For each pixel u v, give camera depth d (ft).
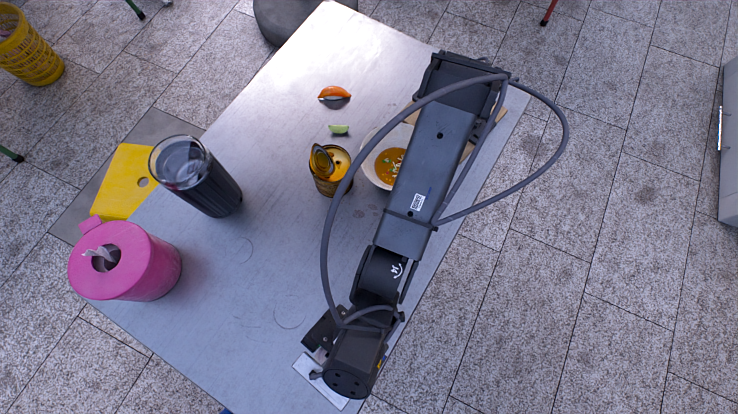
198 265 2.228
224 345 2.066
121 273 1.821
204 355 2.047
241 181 2.429
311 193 2.399
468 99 1.211
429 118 1.199
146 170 3.263
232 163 2.477
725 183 4.194
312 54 2.814
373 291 1.314
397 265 1.282
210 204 2.094
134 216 2.341
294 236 2.295
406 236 1.254
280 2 4.833
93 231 1.906
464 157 2.449
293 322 2.111
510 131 2.571
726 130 4.460
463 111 1.168
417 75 2.743
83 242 1.884
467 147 2.477
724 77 4.816
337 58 2.800
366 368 1.196
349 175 0.818
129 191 3.190
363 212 2.352
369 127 2.580
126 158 3.305
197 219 2.334
